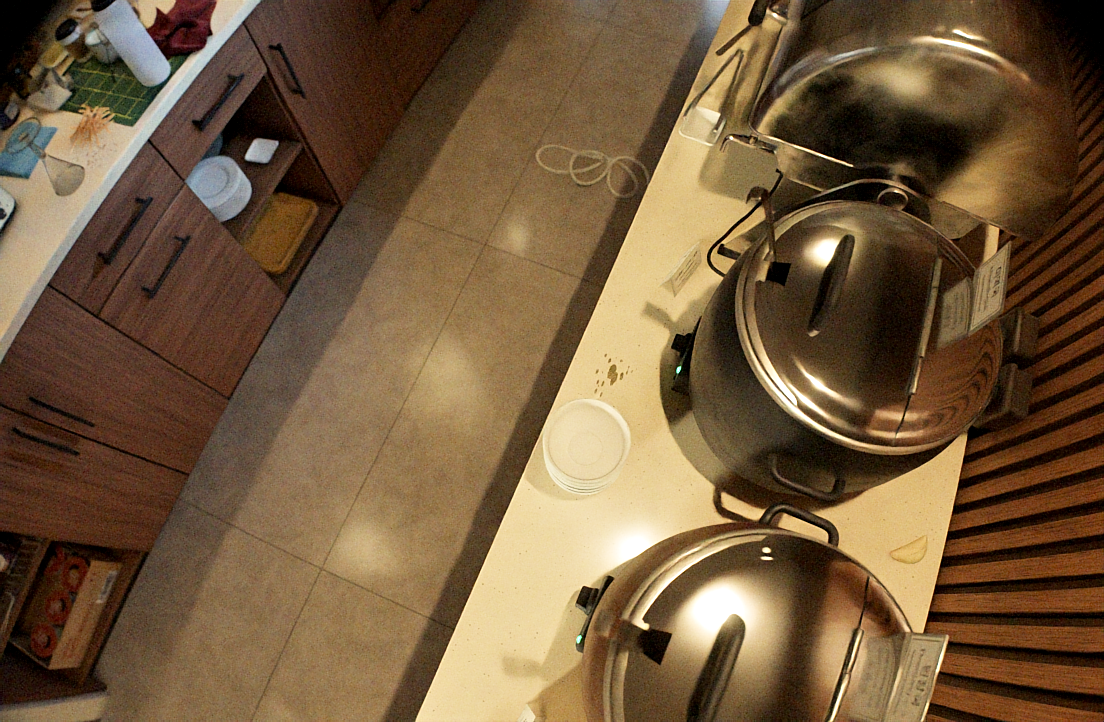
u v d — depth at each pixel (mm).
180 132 1205
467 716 784
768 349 590
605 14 2303
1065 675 520
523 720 764
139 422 1421
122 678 1611
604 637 553
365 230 2018
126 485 1448
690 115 1048
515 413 1826
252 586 1688
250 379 1869
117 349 1273
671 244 982
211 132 1289
